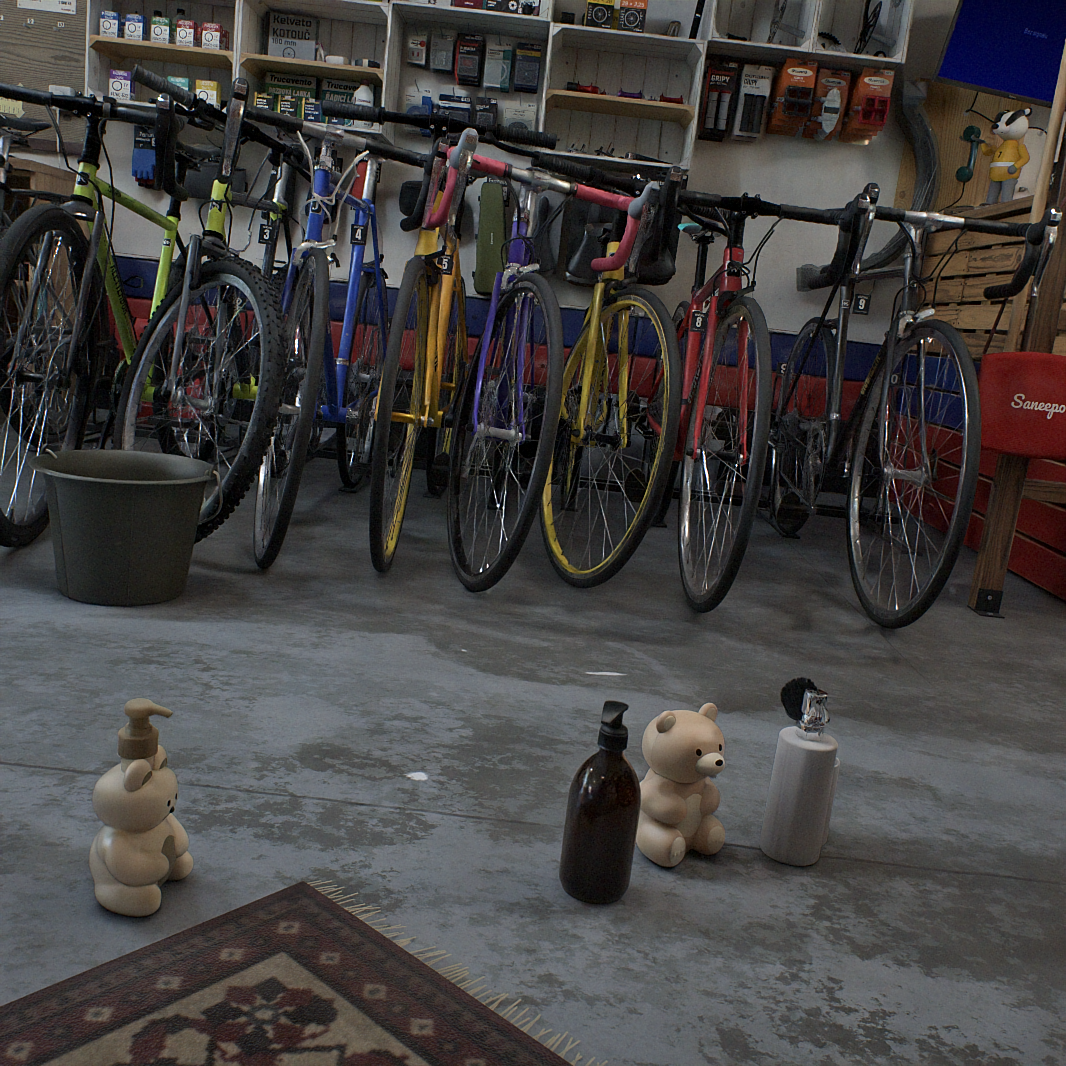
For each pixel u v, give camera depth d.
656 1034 0.896
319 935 0.971
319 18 3.942
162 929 0.961
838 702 1.782
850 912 1.125
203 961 0.915
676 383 2.022
